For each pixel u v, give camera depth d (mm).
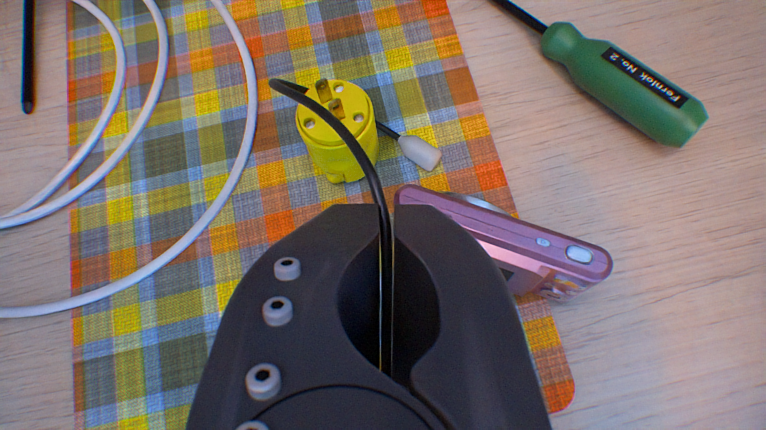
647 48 320
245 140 305
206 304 280
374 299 153
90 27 347
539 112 309
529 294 272
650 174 292
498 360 100
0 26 354
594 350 263
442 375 97
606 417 252
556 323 268
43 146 321
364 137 257
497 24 332
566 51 300
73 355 275
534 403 92
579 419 253
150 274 285
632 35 323
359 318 144
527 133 305
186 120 319
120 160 312
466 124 307
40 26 352
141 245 293
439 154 289
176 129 317
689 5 329
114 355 274
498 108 312
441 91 315
